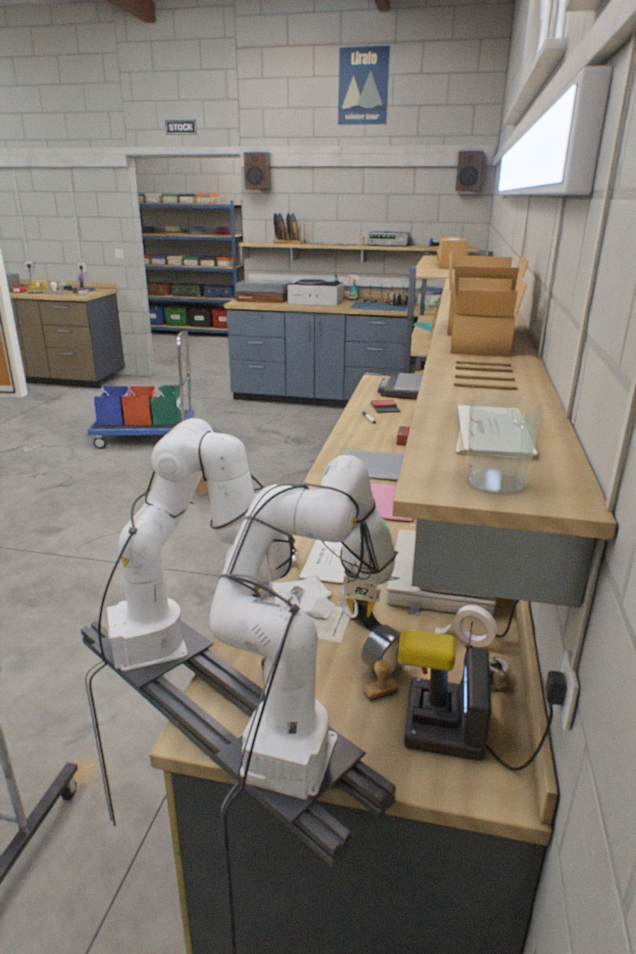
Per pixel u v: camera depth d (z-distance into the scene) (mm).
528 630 1317
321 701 1224
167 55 5502
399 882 1114
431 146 5318
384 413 2837
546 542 905
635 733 660
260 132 5586
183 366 7176
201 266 8294
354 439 2534
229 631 945
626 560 750
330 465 1066
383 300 5818
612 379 894
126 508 3939
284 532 1020
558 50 1684
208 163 8156
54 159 6039
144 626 1234
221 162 8118
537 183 1569
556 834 970
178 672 2595
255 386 5866
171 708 1151
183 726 1143
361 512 1104
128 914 1723
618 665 738
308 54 5271
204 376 6790
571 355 1211
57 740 2268
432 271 3595
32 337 6208
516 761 1097
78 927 1692
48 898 1761
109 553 3446
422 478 908
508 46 4958
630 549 739
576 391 1131
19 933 1677
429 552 953
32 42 5696
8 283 6385
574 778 892
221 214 8377
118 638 1212
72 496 4089
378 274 5853
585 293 1132
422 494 860
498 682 1244
